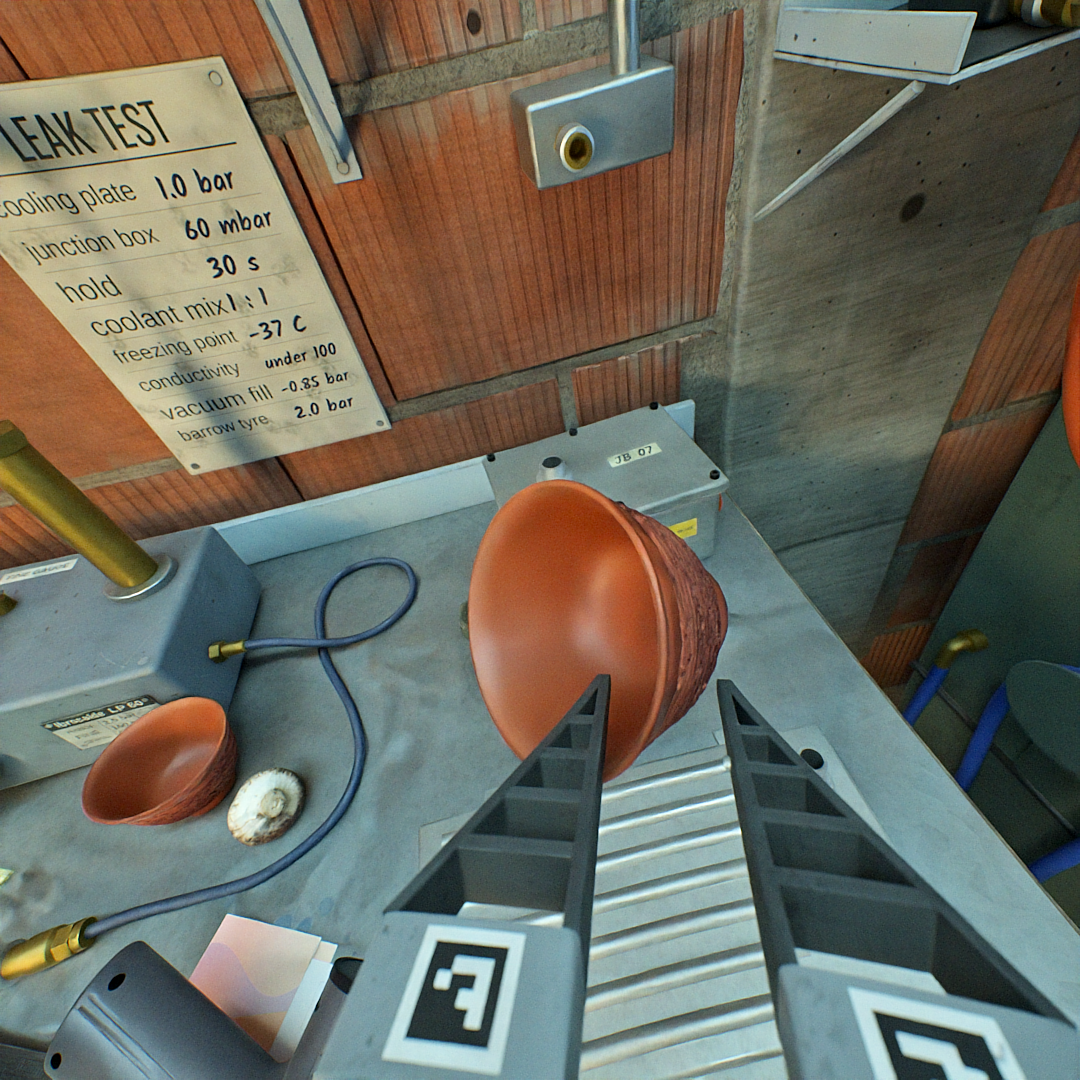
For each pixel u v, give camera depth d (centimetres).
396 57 45.4
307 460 65.2
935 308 67.7
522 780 14.5
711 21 48.3
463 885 13.0
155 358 54.9
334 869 42.9
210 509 66.8
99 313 51.9
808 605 51.8
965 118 55.5
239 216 49.2
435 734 48.7
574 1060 9.9
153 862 45.9
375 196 50.4
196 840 46.4
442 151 49.4
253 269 51.6
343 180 48.8
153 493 64.2
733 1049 32.5
